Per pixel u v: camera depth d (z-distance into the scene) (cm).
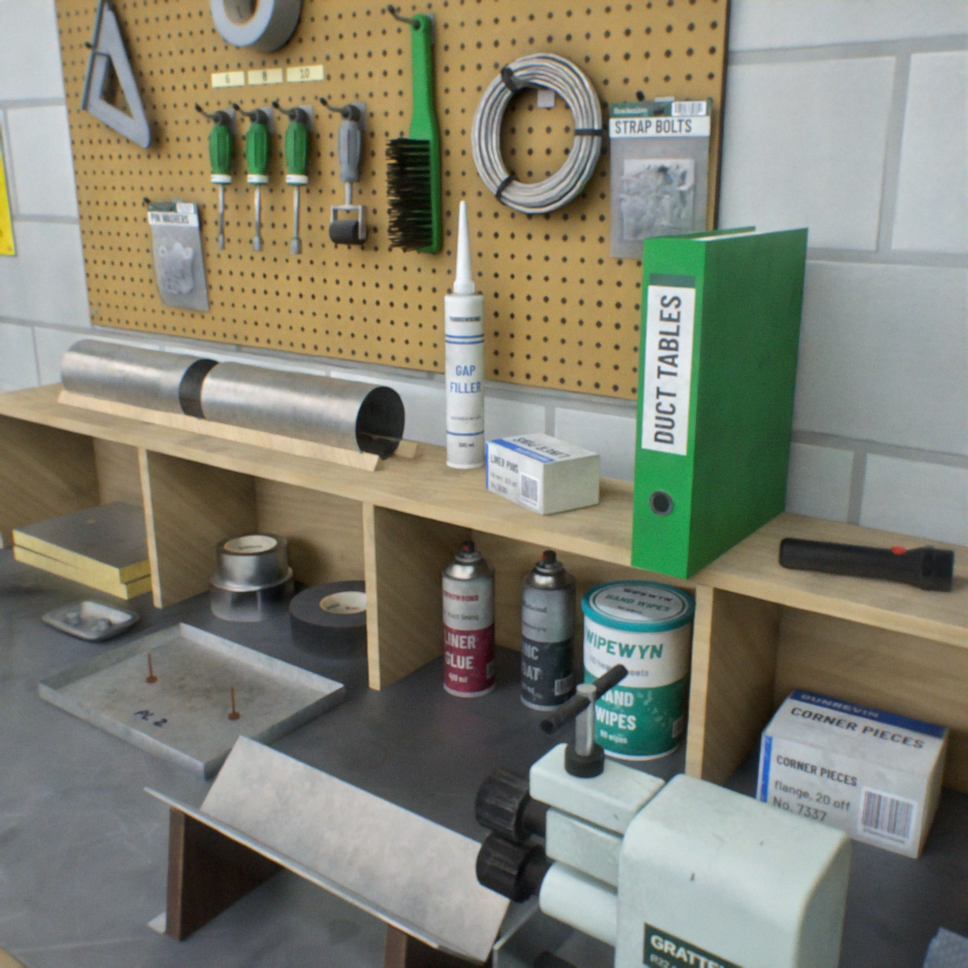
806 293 111.4
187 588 160.1
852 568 96.2
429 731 122.7
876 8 100.9
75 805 108.5
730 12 108.7
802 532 109.4
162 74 160.6
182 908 88.6
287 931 90.5
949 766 110.7
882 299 106.9
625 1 113.9
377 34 134.7
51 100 181.8
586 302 125.7
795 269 106.1
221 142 152.1
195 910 89.9
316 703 125.4
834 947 62.1
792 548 98.2
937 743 103.0
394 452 139.3
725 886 57.2
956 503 107.3
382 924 91.3
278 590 153.3
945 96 99.2
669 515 96.2
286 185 150.6
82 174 178.4
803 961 56.4
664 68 113.1
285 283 155.4
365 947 88.7
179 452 144.5
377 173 140.1
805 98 106.8
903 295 105.6
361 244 140.9
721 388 95.8
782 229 111.3
